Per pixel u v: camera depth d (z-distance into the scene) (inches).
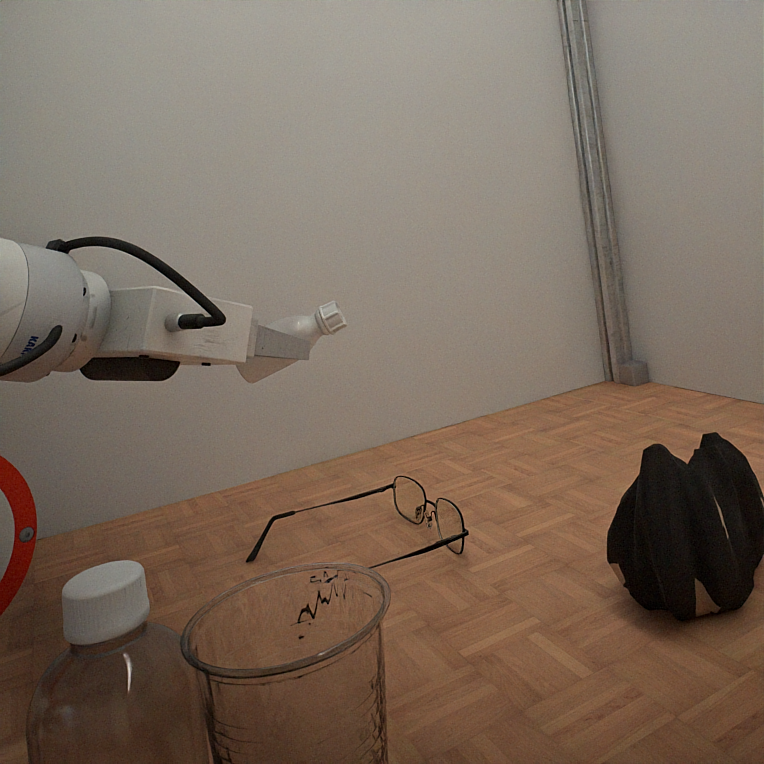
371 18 36.61
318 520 26.25
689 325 36.90
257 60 33.54
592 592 19.34
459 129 38.31
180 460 29.91
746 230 33.58
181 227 31.06
